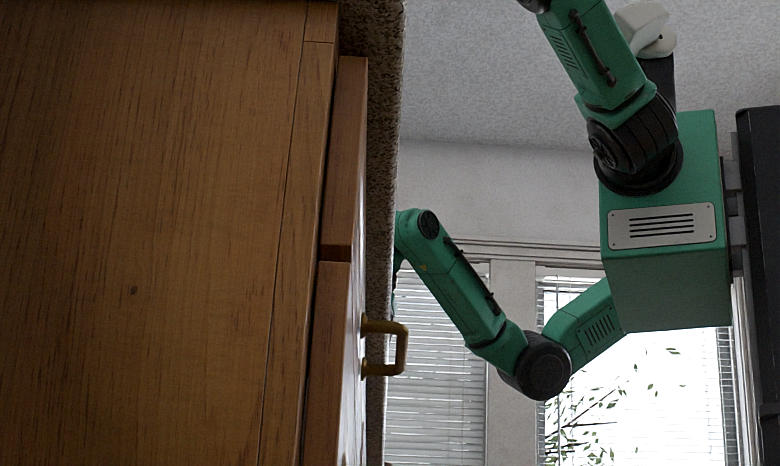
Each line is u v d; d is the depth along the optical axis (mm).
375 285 1112
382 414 1424
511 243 3691
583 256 3715
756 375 1507
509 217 3754
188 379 620
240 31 730
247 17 736
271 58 724
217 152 687
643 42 1750
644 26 1698
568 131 3810
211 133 693
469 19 3303
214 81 710
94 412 602
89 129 681
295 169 690
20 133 672
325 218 708
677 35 3388
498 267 3653
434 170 3792
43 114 680
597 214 3810
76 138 676
